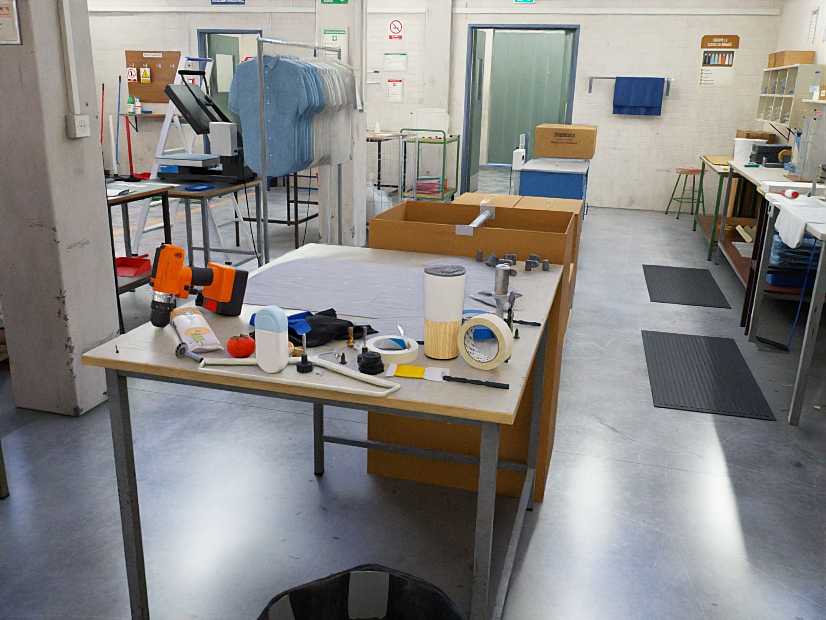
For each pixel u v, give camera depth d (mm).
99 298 3298
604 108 9134
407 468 2801
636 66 8905
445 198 8846
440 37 9321
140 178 10754
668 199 9239
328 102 4931
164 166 10588
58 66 2915
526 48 13442
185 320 1672
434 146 9734
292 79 4584
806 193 4286
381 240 2567
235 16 10036
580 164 7009
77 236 3120
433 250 2528
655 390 3707
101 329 3334
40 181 2946
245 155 4815
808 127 4759
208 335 1578
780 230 3754
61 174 2992
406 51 9569
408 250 2551
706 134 8914
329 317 1662
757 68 8574
